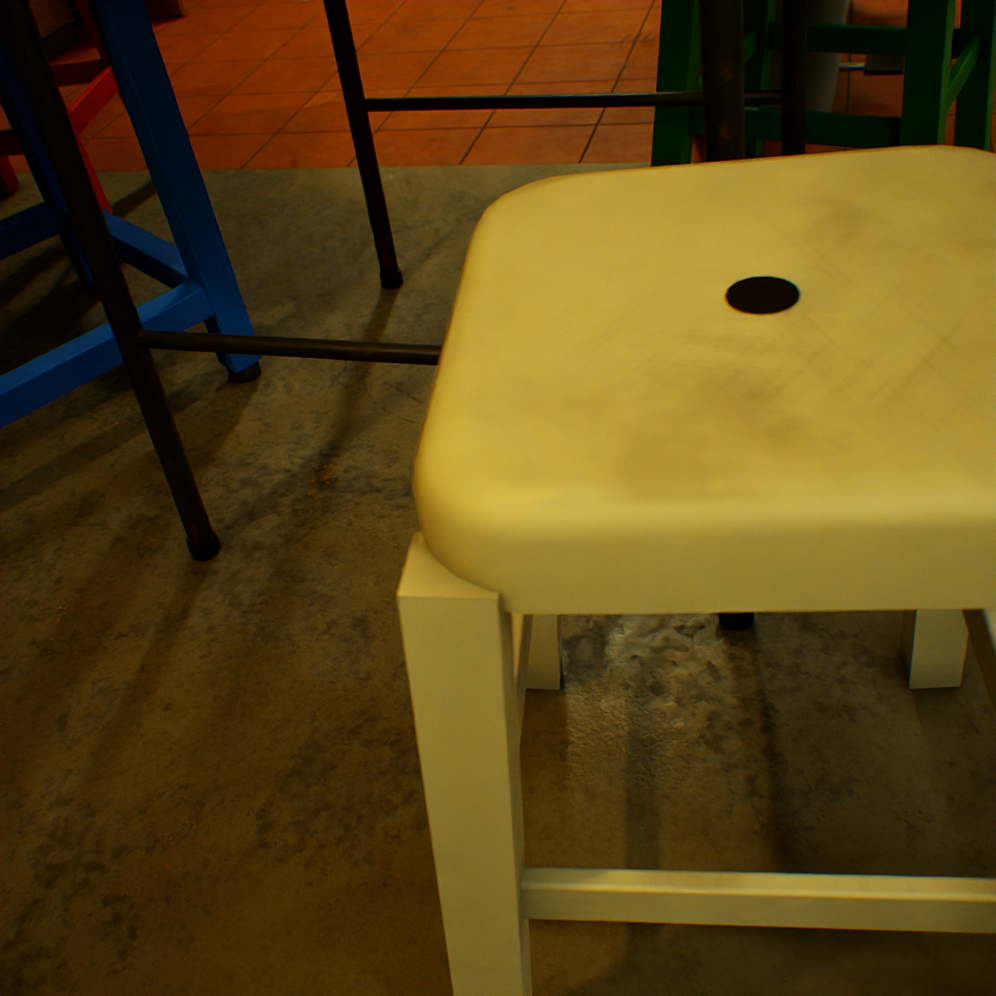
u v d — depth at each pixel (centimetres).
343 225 159.4
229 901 76.6
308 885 76.7
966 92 133.5
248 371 128.5
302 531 106.8
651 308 45.9
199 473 116.6
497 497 37.4
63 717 92.1
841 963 67.6
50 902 78.5
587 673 88.2
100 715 91.8
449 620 39.7
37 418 129.6
